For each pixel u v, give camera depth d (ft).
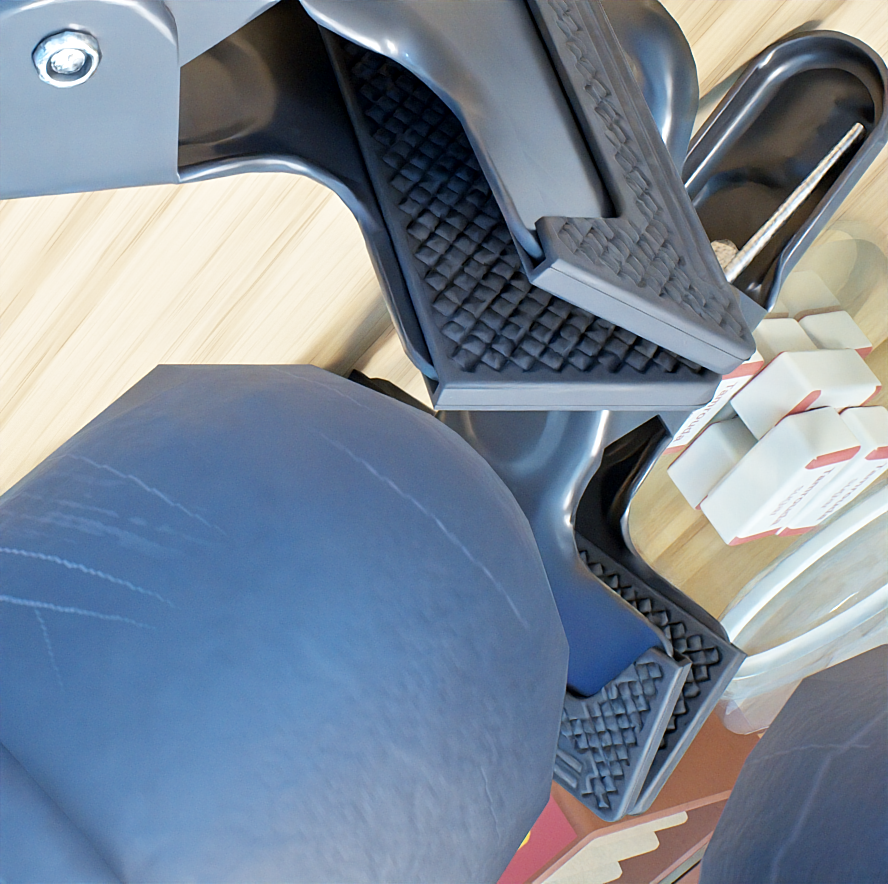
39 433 1.350
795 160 1.424
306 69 0.928
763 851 0.240
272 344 1.414
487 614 0.200
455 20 0.875
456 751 0.196
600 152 0.875
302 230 1.323
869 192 1.718
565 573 1.334
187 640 0.191
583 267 0.800
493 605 0.201
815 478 1.693
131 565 0.195
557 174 0.848
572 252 0.804
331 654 0.192
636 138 0.906
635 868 1.971
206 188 1.234
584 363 0.851
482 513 0.206
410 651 0.195
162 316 1.317
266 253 1.323
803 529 1.780
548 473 1.332
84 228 1.203
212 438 0.203
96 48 0.805
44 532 0.200
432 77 0.846
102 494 0.201
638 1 1.218
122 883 0.186
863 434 1.727
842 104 1.427
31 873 0.182
